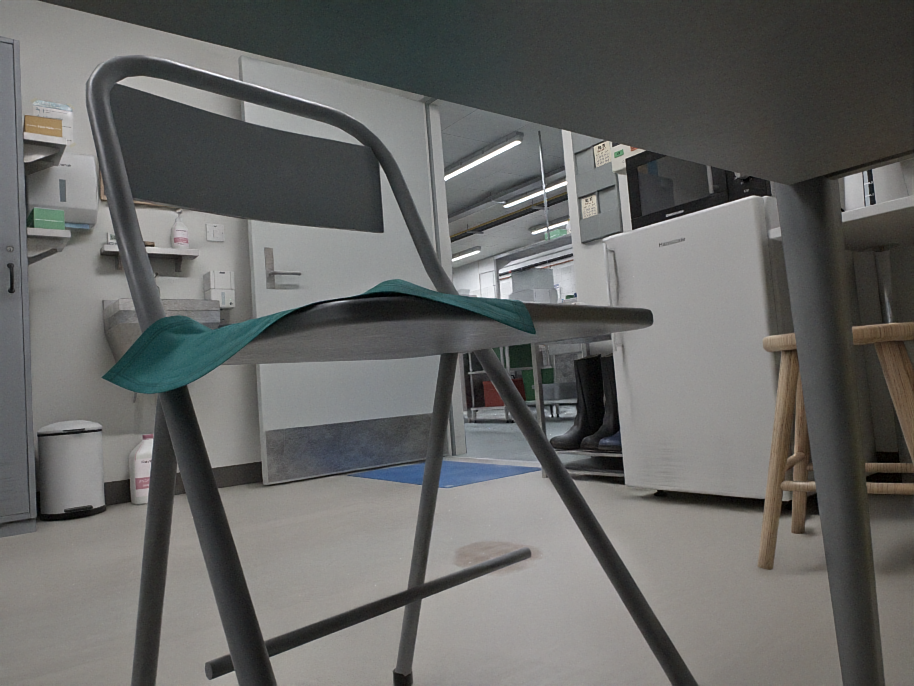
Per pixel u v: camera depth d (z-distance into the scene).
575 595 1.211
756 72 0.483
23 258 2.396
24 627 1.276
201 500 0.473
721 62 0.462
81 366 2.871
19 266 2.387
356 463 3.370
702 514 1.794
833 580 0.778
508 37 0.406
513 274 11.219
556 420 6.257
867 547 0.771
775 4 0.393
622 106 0.525
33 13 2.895
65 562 1.817
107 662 1.064
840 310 0.779
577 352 5.890
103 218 2.981
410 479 2.926
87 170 2.851
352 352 0.658
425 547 0.859
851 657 0.766
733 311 1.782
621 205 2.766
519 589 1.272
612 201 2.796
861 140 0.655
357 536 1.857
